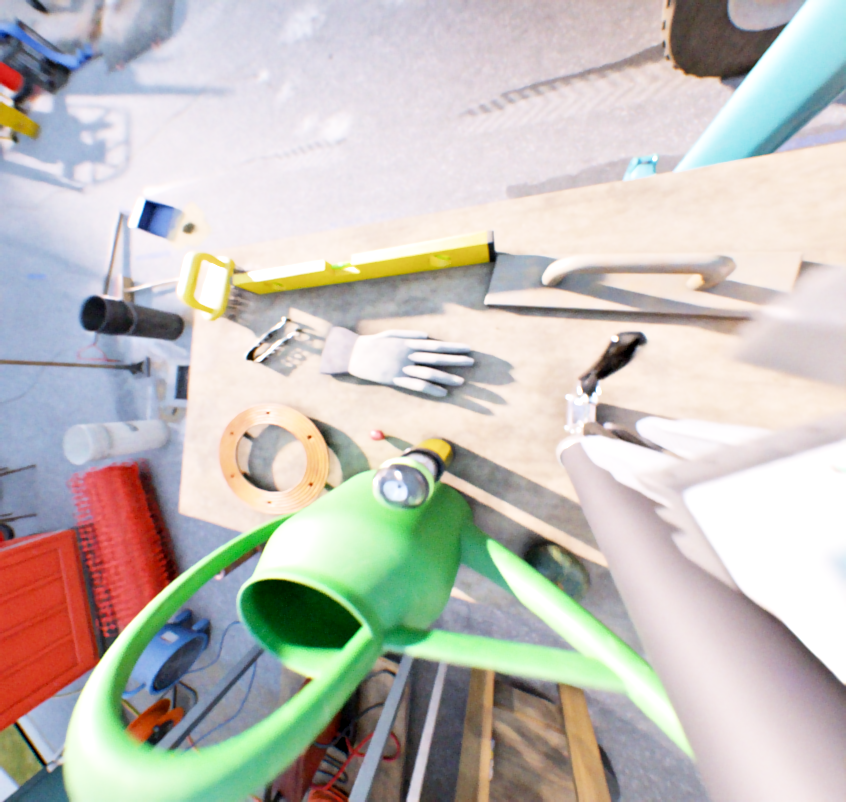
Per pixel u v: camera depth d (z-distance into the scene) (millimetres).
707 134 550
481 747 820
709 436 137
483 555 261
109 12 1992
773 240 271
